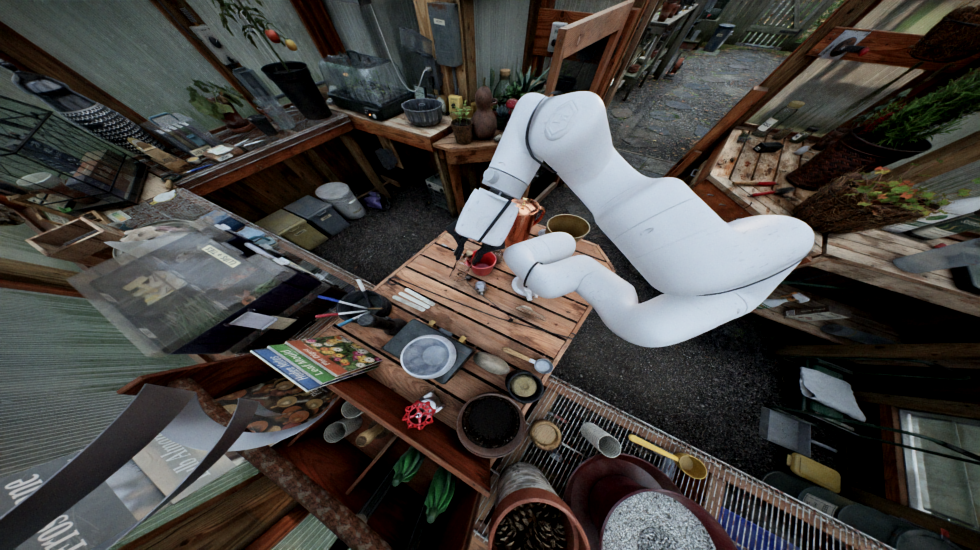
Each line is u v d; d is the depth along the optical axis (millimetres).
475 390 550
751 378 1281
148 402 113
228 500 296
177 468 302
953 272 757
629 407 1206
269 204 1664
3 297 486
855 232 858
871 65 947
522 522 376
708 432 1147
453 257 762
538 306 668
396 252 1759
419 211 1990
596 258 761
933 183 779
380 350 600
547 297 381
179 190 965
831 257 808
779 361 1329
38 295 541
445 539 325
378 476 436
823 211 791
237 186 1412
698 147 1380
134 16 890
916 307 1185
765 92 1071
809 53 955
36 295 537
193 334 464
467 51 1034
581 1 1151
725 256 169
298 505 365
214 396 412
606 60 1180
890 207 739
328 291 616
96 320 556
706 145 1354
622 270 1667
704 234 172
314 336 619
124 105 981
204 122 1187
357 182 2066
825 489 931
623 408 1200
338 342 571
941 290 743
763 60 4034
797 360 1327
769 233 173
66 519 236
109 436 92
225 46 1042
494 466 506
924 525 820
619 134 2690
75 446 310
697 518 365
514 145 252
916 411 1005
